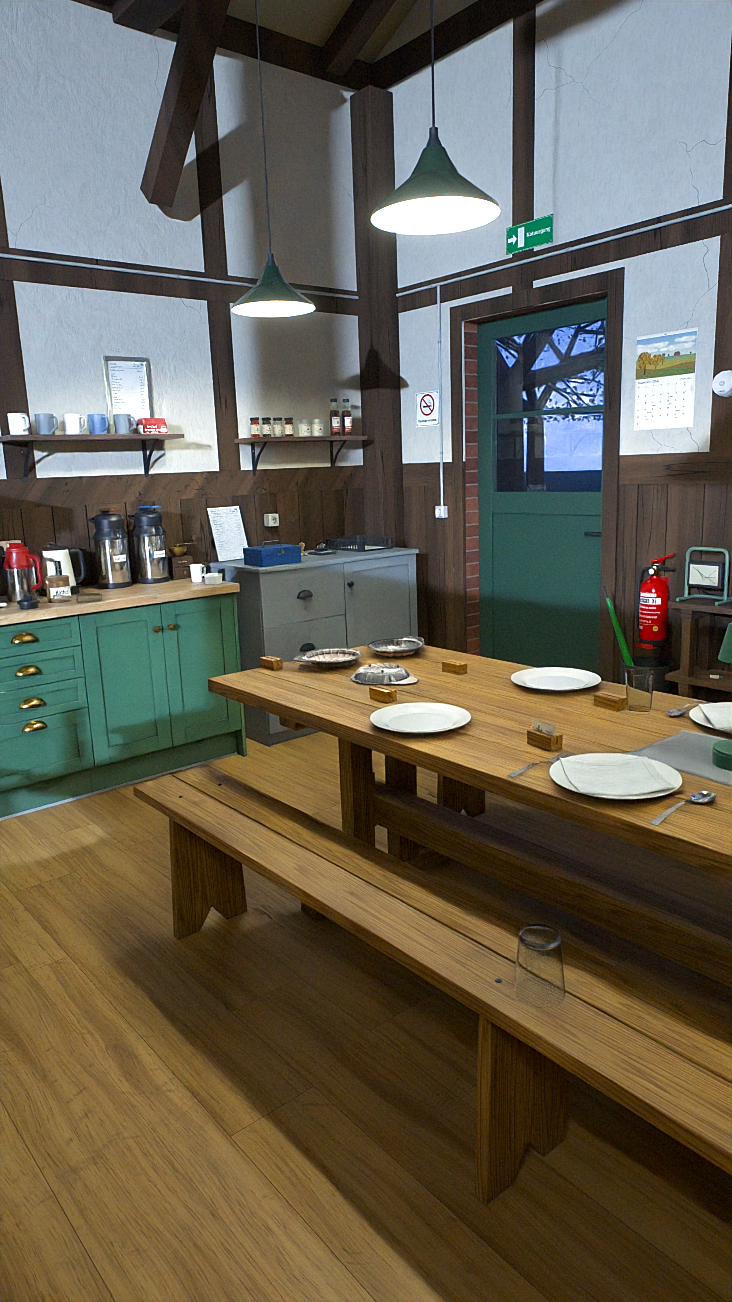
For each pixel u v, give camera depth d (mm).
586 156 3998
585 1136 1857
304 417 4998
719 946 1943
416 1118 1924
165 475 4494
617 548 4206
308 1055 2141
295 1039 2202
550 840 3279
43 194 3927
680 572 3966
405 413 5207
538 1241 1616
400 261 5033
